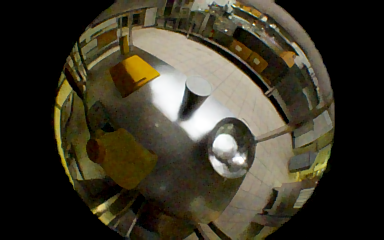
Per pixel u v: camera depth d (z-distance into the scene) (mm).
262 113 1118
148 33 1428
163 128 400
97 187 97
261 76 1377
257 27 828
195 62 1111
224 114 549
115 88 391
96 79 348
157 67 562
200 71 1036
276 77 1343
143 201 244
